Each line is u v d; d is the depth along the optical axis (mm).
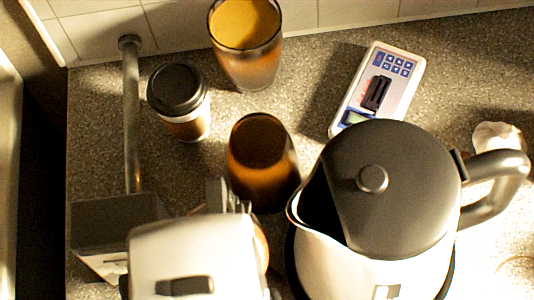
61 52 858
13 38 836
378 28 864
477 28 850
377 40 856
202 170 803
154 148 822
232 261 344
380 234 524
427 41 849
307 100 829
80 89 868
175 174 804
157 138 827
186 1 792
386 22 863
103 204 658
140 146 786
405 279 563
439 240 523
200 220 352
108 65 879
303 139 808
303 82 841
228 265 344
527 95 804
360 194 538
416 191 534
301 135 810
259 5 763
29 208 887
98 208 657
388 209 530
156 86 734
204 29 845
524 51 829
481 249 730
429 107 809
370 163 547
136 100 806
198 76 734
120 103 853
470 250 731
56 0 766
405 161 545
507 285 711
